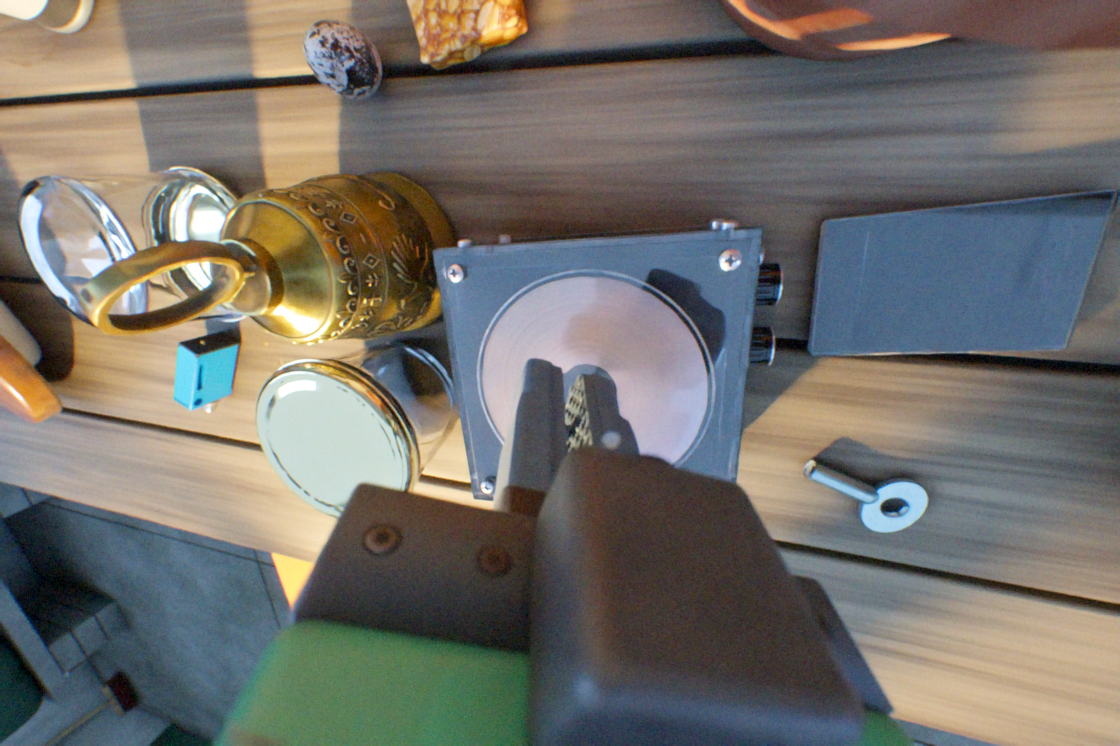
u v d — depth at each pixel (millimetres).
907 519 194
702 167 170
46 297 311
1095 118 136
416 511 58
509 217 198
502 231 201
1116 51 130
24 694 2118
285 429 194
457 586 51
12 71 244
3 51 241
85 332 314
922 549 204
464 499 272
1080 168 141
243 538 358
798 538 219
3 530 2483
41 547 2478
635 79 165
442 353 236
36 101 261
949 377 174
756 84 156
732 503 51
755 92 157
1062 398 166
